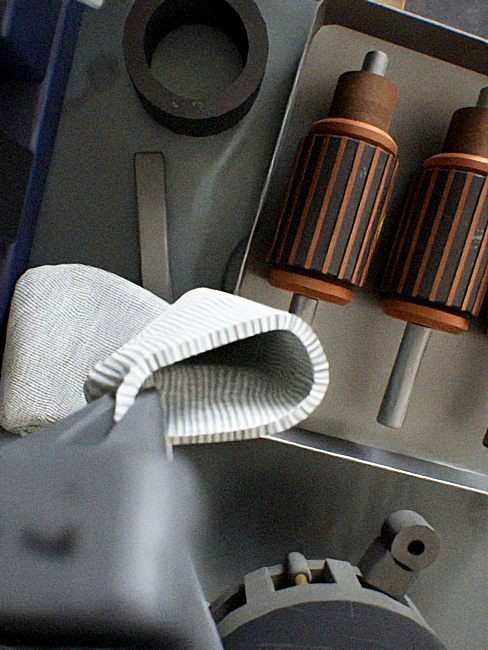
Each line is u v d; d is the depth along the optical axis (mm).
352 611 208
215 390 160
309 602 214
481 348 324
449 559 342
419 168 309
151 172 287
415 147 308
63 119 297
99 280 291
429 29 278
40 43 245
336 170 255
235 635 210
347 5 277
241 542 332
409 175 310
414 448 330
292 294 314
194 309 173
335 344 319
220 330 138
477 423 330
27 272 285
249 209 308
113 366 139
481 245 263
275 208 308
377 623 203
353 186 255
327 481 331
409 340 288
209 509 329
